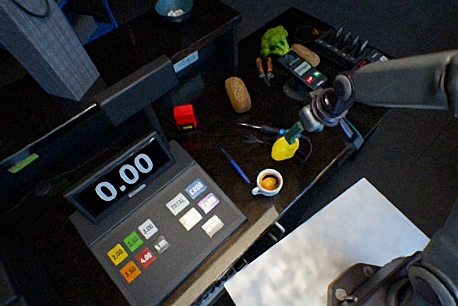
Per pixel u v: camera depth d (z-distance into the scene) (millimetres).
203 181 719
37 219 753
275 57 1233
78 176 815
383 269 626
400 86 332
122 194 668
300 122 563
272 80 1161
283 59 1036
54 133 659
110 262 629
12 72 2411
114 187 648
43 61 592
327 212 821
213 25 826
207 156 826
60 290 658
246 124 856
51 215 757
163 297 613
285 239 787
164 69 552
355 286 676
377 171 1746
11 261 585
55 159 842
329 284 717
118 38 819
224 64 1025
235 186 771
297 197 745
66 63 633
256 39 1303
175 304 629
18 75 2388
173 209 683
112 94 511
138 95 547
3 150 631
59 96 709
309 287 721
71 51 638
